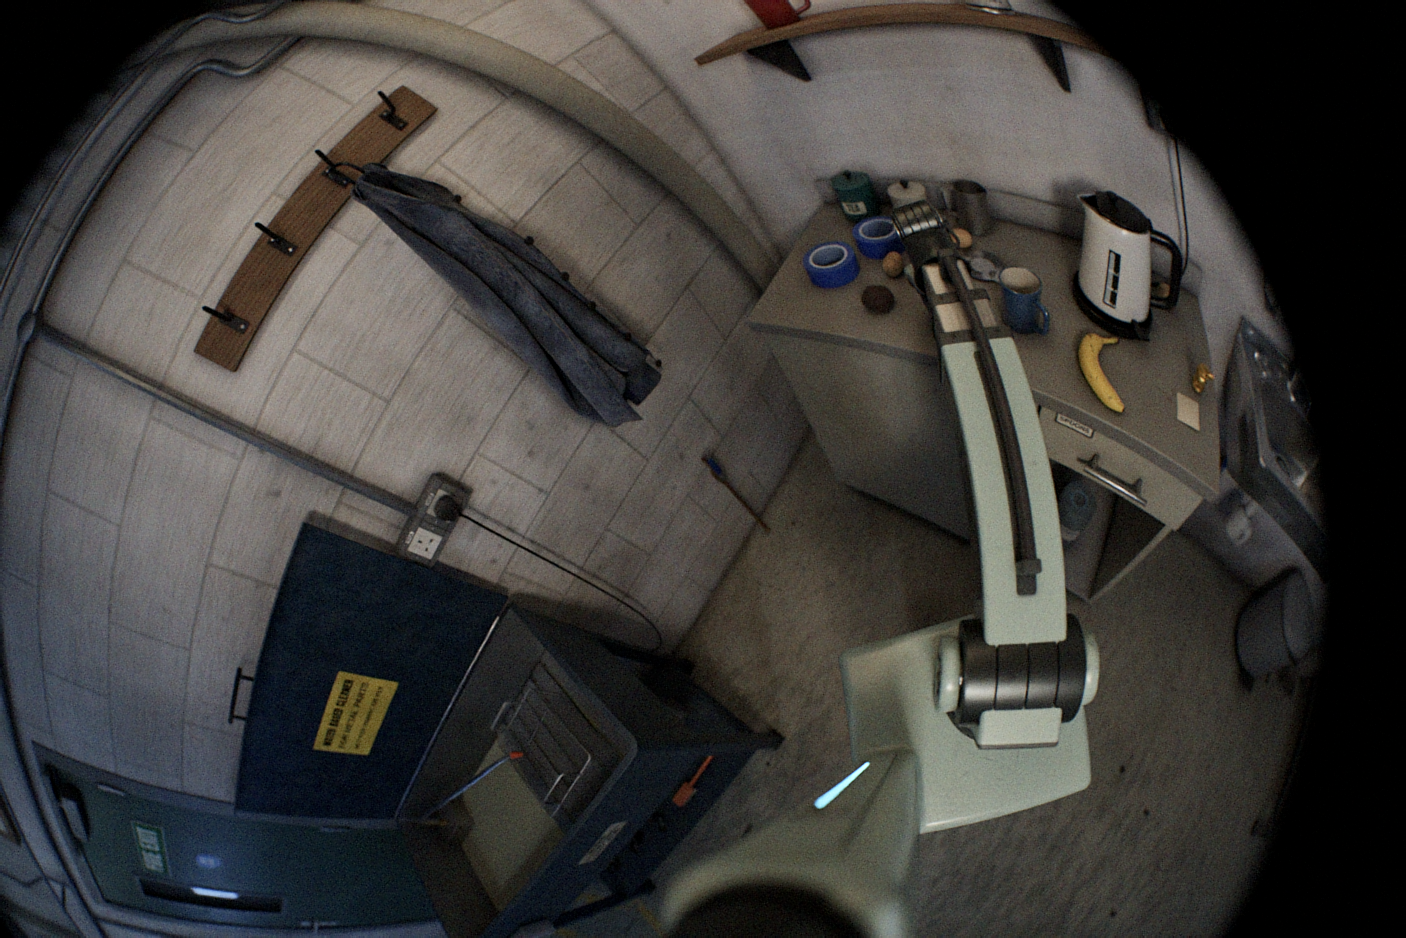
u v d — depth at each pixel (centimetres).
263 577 69.8
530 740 111.2
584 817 72.7
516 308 66.2
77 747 39.9
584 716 103.7
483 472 92.6
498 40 35.9
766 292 82.3
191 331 41.5
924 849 93.1
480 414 85.9
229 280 42.0
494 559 104.5
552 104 53.0
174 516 52.3
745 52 44.1
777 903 8.8
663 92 64.3
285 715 77.0
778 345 87.9
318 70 25.9
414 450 80.6
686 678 146.7
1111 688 68.3
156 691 57.6
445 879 102.0
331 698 83.9
